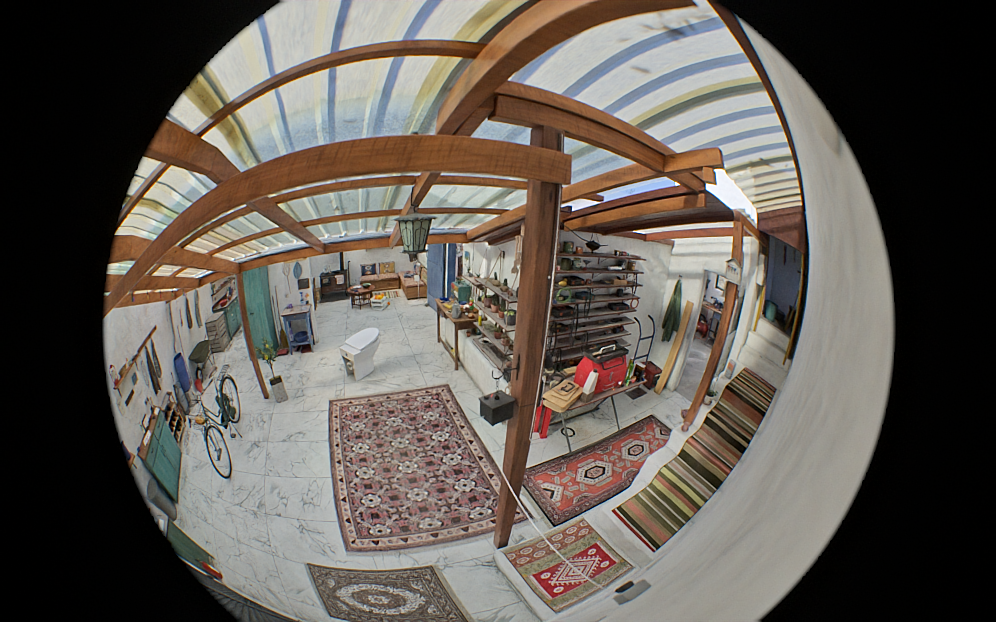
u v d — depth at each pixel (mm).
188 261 928
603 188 1543
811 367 249
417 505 2218
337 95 550
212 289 3834
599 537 1787
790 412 347
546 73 650
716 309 5666
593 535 1819
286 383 3588
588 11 109
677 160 1003
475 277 4240
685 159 955
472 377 4311
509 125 1075
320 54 234
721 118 608
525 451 1362
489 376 3713
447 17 251
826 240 138
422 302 7257
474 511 2236
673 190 1533
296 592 586
